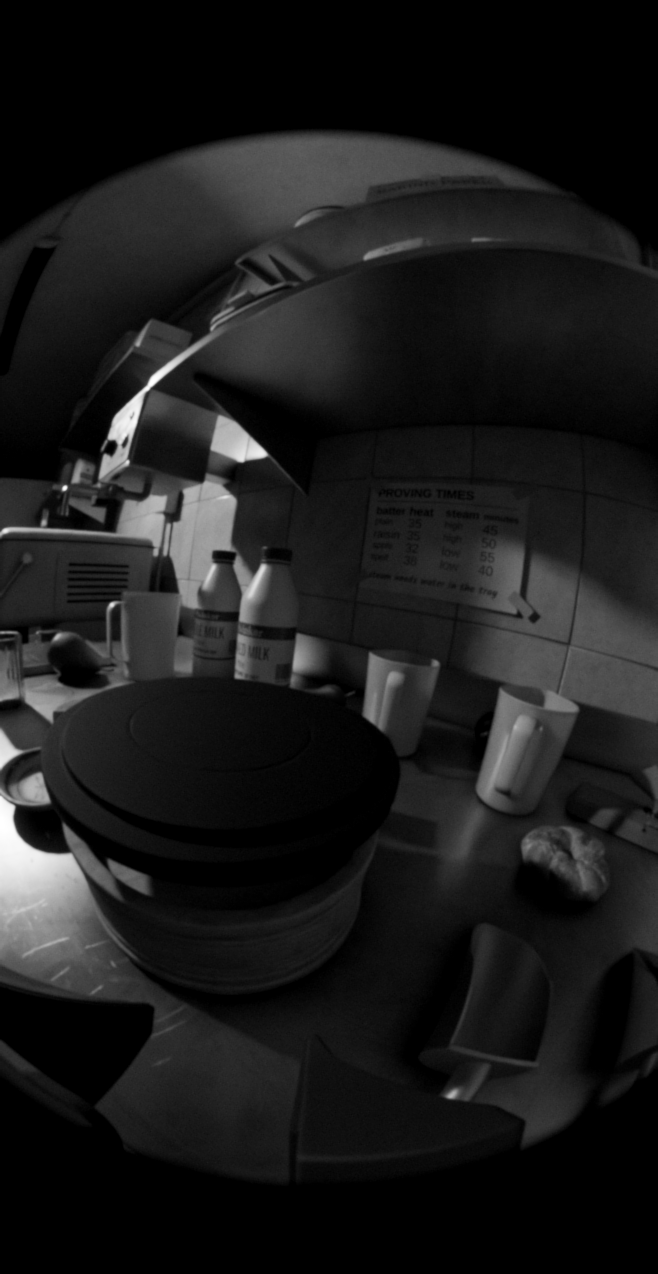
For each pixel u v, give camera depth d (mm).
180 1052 60
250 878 81
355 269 164
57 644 445
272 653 440
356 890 136
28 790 191
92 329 969
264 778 118
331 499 651
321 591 690
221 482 819
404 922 164
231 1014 90
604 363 170
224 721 161
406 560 569
